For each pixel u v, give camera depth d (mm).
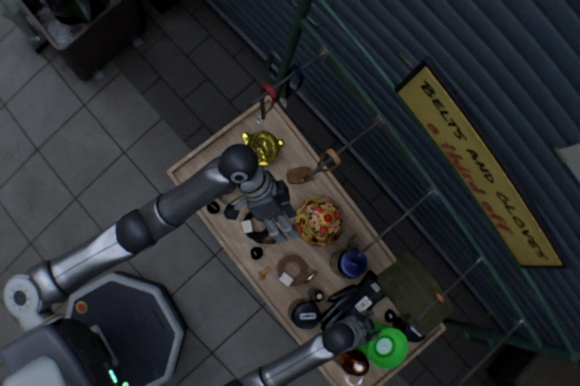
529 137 1198
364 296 1569
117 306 2036
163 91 2401
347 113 2116
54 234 2294
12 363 1071
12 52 2360
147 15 2435
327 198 1547
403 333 1495
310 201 1537
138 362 2020
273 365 1255
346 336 1192
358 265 1460
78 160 2337
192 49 2433
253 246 1586
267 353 2319
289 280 1550
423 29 1257
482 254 1027
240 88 2432
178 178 1588
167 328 2044
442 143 880
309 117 2444
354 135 2243
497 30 1024
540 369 2003
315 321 1464
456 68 1262
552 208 1324
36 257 2275
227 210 1108
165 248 2331
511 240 868
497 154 752
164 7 2392
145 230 1133
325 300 1587
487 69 1154
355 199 2422
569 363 1852
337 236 1537
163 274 2318
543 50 945
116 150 2356
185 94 2408
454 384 2373
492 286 2147
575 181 1145
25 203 2296
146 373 2017
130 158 2359
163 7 2384
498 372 2270
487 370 2371
